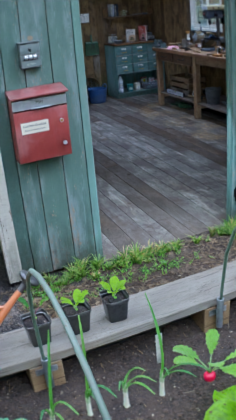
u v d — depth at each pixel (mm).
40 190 2807
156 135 5677
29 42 2390
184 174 4451
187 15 6876
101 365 1297
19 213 2783
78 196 2898
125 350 1342
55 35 2489
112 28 7724
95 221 3003
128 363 1293
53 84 2564
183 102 7074
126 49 7504
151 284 2855
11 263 2850
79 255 3050
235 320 1421
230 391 1083
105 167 4792
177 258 3082
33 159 2583
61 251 2988
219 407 1013
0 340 1242
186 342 1359
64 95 2524
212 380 1197
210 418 1003
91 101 7576
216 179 4283
